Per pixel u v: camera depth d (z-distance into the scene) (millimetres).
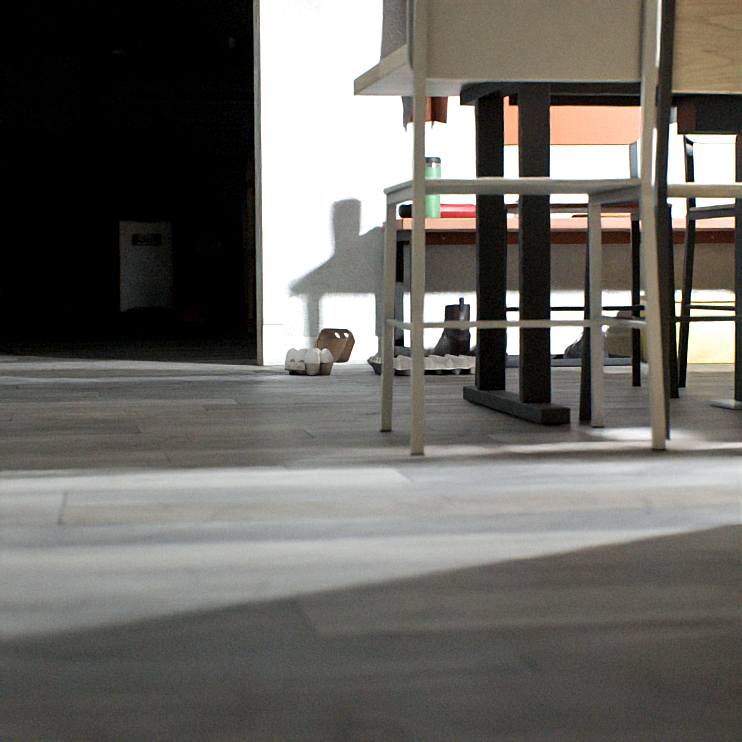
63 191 12388
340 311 5995
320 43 5938
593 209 3482
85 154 12391
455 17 3039
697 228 5759
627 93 3789
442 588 1767
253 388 4810
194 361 6294
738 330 4016
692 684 1348
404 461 2948
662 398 3089
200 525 2221
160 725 1240
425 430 3507
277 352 5949
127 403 4295
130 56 12203
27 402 4360
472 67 3056
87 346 7640
